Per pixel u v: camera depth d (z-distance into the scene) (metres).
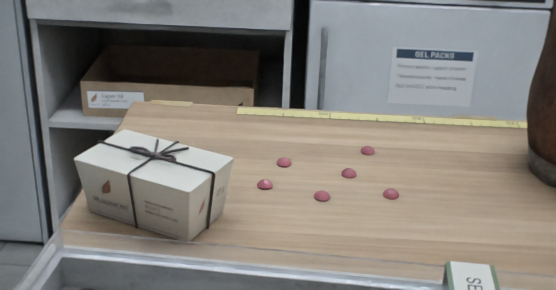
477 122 0.807
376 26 1.844
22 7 1.889
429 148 0.747
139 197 0.577
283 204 0.637
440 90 1.907
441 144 0.756
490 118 0.819
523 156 0.737
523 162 0.725
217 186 0.591
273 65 2.463
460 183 0.682
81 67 2.287
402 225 0.613
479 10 1.815
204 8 1.830
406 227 0.611
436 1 1.814
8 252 2.154
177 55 2.291
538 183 0.687
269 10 1.824
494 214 0.634
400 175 0.692
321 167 0.702
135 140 0.623
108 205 0.600
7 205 2.135
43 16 1.858
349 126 0.789
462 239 0.597
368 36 1.856
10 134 2.037
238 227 0.602
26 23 1.922
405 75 1.894
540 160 0.683
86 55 2.333
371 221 0.617
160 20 1.848
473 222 0.621
